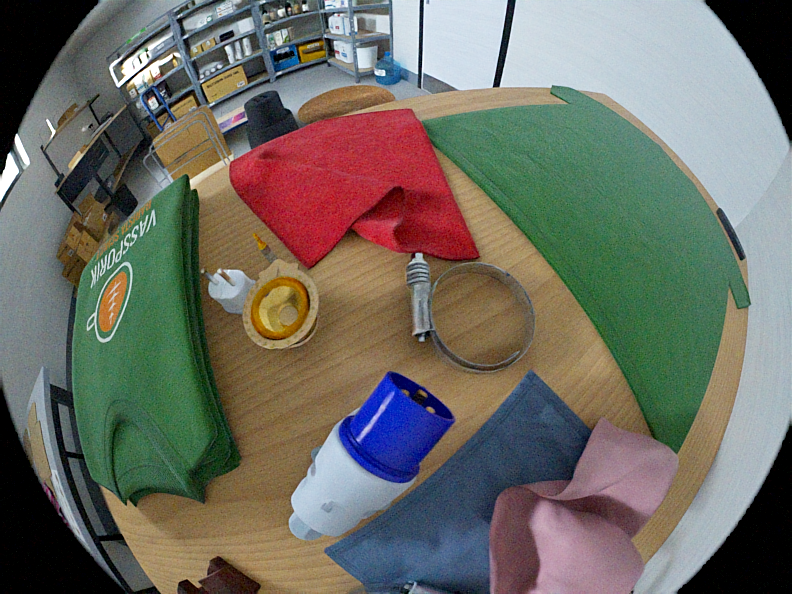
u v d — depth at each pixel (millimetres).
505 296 199
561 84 925
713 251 225
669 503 82
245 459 140
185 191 234
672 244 224
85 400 101
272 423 155
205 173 1544
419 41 1600
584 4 440
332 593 86
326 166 271
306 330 159
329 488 97
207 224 242
